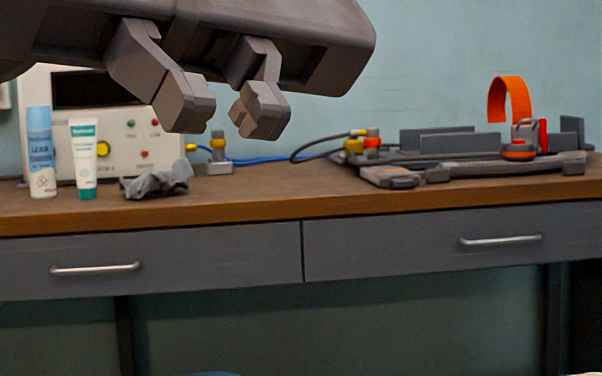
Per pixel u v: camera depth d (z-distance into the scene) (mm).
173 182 1881
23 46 342
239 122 371
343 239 1828
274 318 2593
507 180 1911
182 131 346
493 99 2263
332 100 2535
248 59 386
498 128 2608
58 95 2109
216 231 1792
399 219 1838
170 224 1776
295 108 2524
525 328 2700
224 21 379
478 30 2563
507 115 2607
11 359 2508
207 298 2560
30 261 1751
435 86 2568
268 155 2531
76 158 1905
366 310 2625
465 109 2588
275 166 2348
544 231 1883
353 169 2213
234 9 385
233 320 2578
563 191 1874
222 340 2581
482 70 2580
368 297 2621
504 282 2671
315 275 1830
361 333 2632
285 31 398
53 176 1959
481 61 2576
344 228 1825
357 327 2628
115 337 2540
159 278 1789
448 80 2570
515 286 2678
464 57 2568
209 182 2090
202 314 2564
